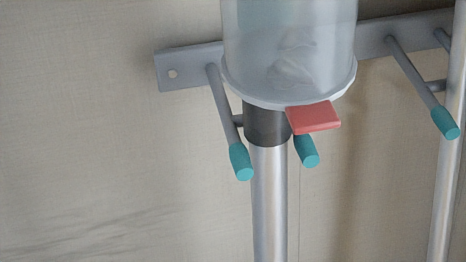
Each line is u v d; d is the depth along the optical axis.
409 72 0.690
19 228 0.788
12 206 0.766
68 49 0.674
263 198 0.637
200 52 0.681
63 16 0.652
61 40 0.666
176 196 0.829
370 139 0.869
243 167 0.577
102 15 0.663
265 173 0.617
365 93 0.821
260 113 0.570
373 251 1.007
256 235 0.674
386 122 0.859
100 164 0.768
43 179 0.757
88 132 0.738
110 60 0.694
